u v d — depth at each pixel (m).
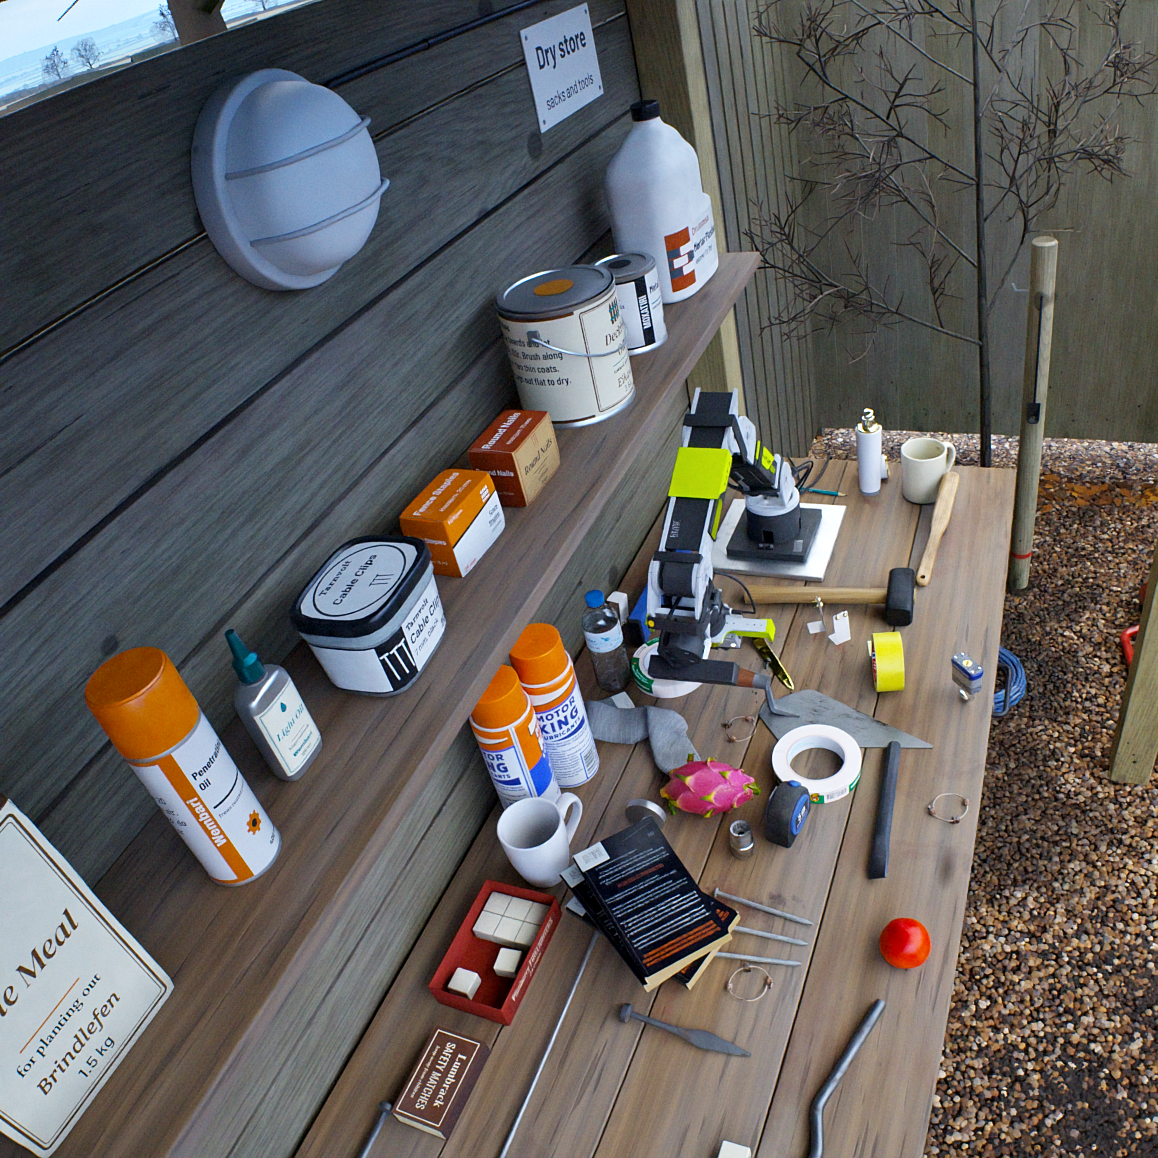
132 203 0.719
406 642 0.845
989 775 2.252
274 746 0.772
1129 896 1.922
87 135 0.671
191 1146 0.575
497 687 1.172
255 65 0.814
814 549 1.642
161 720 0.624
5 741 0.669
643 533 1.807
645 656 1.495
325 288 0.941
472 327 1.197
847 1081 0.949
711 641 1.361
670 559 1.233
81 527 0.715
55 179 0.653
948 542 1.599
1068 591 2.686
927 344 3.215
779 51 2.691
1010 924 1.941
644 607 1.545
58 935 0.563
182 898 0.723
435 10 1.045
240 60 0.797
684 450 1.292
